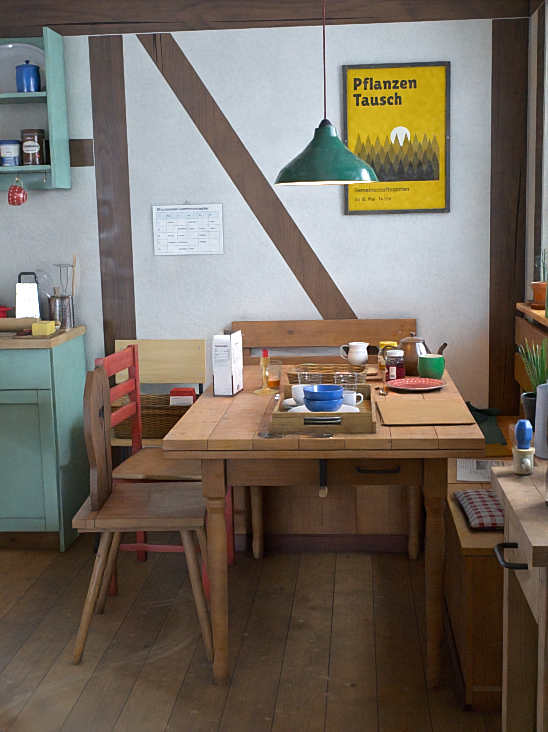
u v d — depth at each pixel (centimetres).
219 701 272.3
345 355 419.2
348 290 418.0
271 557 386.5
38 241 425.8
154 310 426.3
